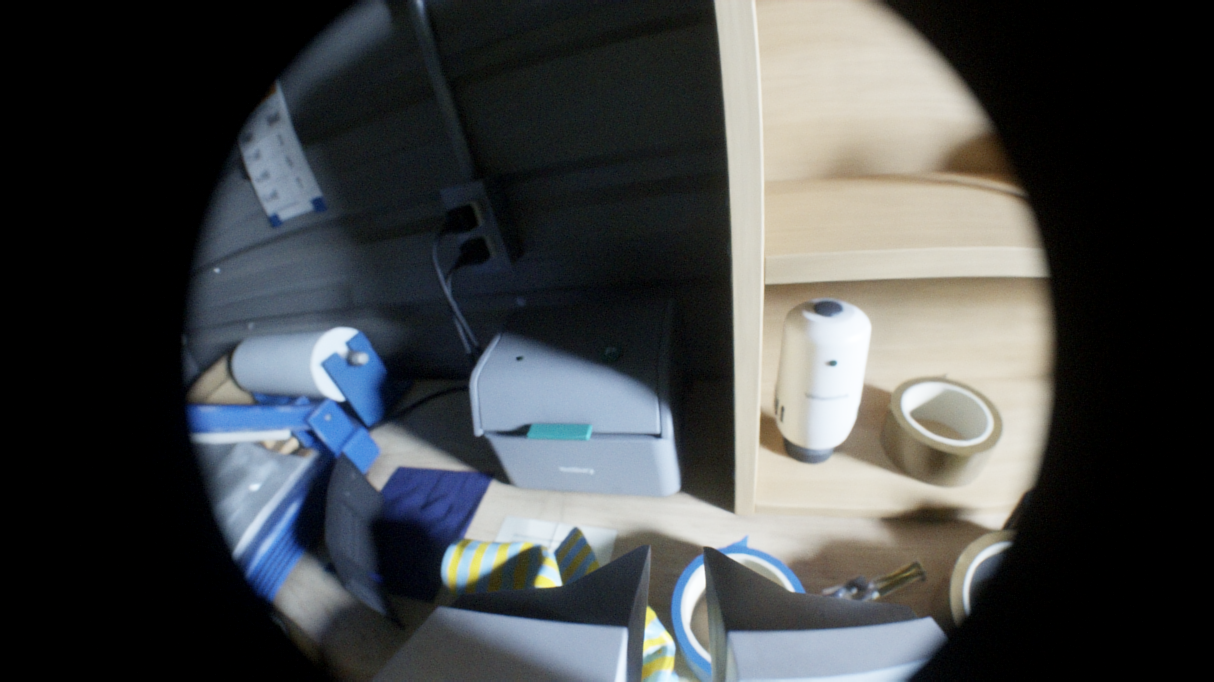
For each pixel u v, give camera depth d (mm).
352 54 378
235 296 706
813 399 307
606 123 380
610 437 344
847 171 318
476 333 599
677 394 380
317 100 419
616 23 337
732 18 146
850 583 246
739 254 209
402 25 352
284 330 747
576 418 345
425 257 532
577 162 414
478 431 375
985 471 309
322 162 473
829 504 327
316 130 465
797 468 365
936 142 283
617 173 426
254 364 547
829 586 287
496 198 433
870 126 292
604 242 458
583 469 374
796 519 341
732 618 68
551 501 411
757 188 187
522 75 367
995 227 191
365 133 437
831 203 263
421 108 406
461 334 409
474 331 597
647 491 377
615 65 346
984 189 245
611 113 373
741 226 200
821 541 319
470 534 393
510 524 395
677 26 318
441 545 386
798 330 292
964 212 214
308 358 501
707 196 402
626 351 351
